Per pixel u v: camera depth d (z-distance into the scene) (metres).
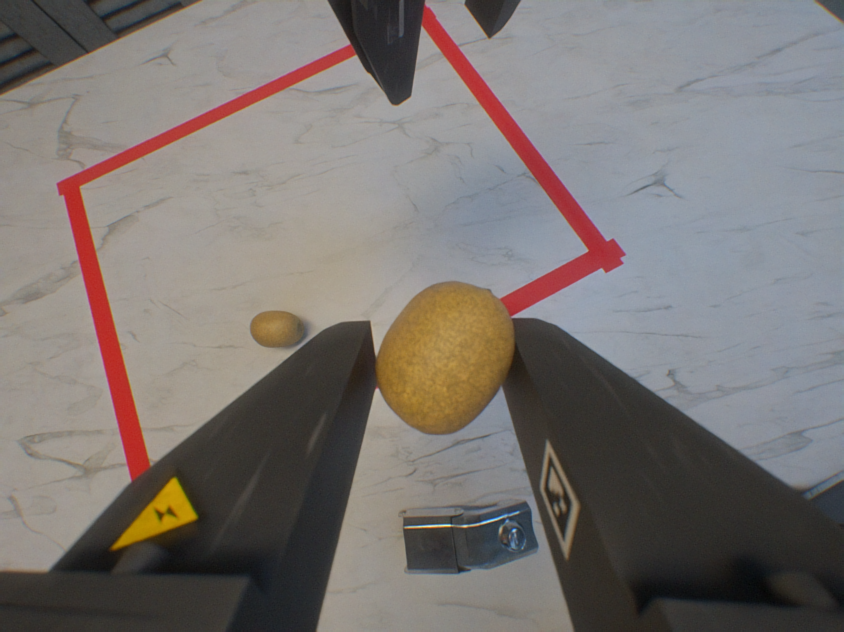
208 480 0.052
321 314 0.334
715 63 0.368
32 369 0.345
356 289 0.337
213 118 0.408
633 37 0.386
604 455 0.052
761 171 0.332
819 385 0.281
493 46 0.400
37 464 0.320
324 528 0.057
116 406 0.327
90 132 0.420
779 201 0.323
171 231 0.373
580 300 0.315
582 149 0.355
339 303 0.335
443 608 0.264
